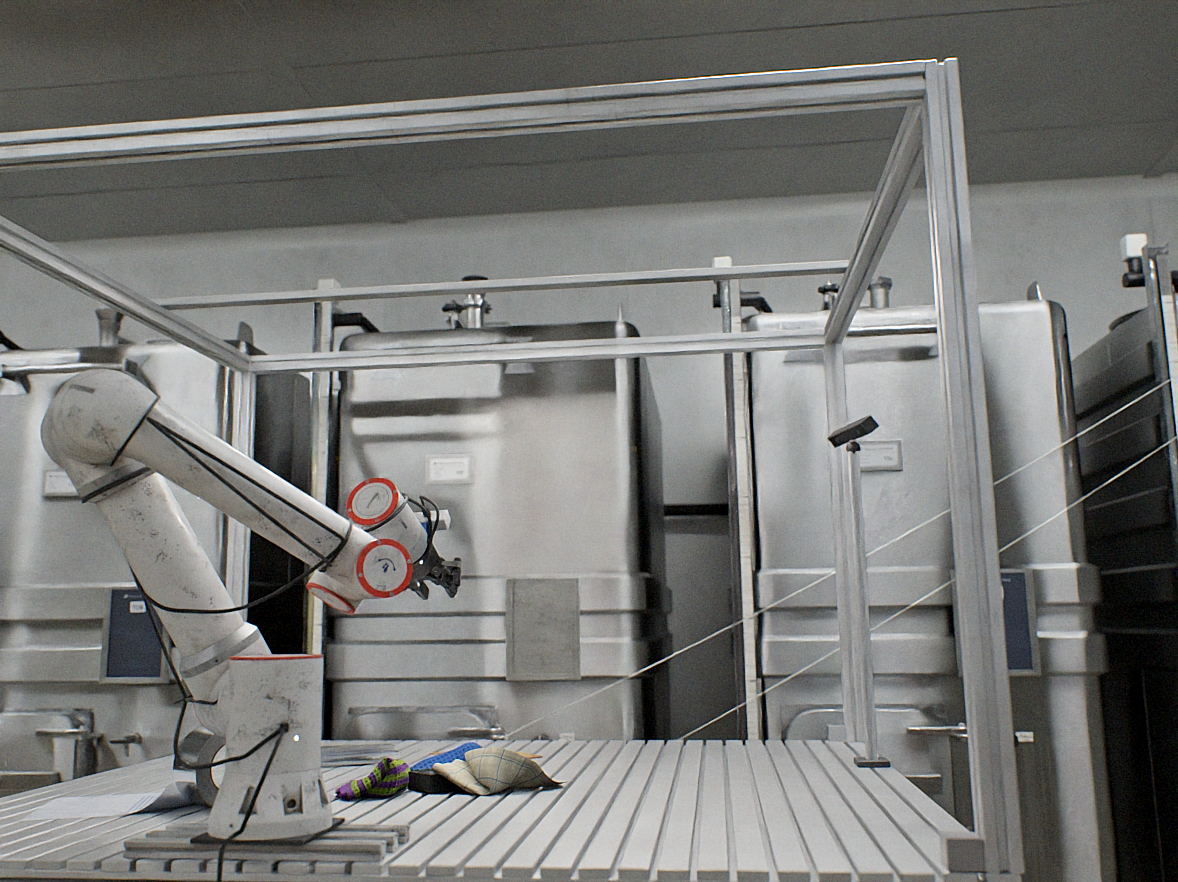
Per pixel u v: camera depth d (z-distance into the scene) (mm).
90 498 1349
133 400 1259
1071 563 2616
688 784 1756
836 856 1213
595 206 4642
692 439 4512
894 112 3816
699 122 3871
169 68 3441
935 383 2732
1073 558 2620
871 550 2681
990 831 1130
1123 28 3289
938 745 2520
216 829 1248
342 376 2951
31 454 3014
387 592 1383
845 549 2391
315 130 1375
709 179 4375
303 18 3168
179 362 3006
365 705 2774
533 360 2578
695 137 3991
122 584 2902
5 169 1460
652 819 1454
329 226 4824
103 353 3042
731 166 4252
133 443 1256
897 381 2745
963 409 1209
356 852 1227
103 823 1495
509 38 3294
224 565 2894
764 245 4617
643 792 1713
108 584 2908
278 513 1328
